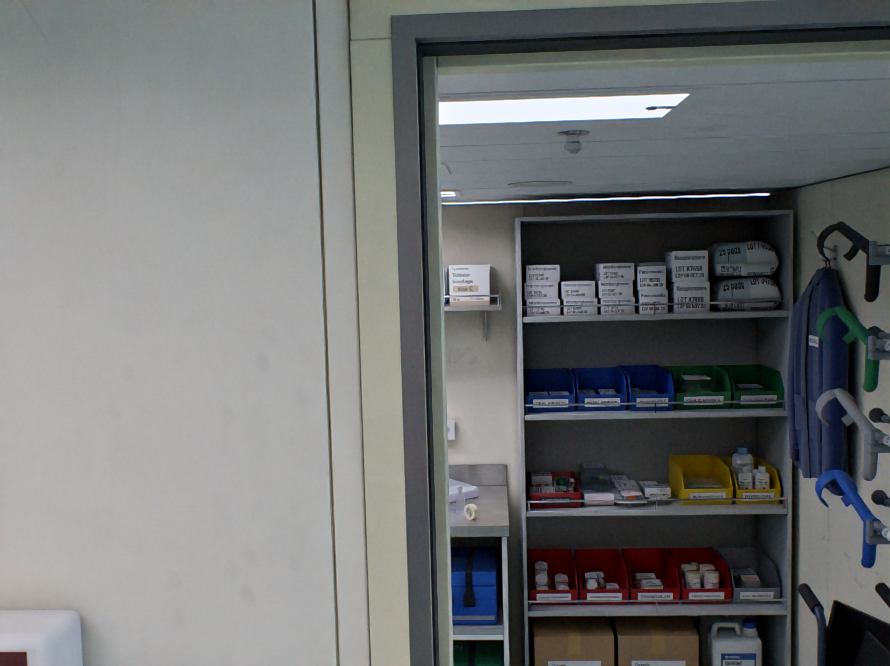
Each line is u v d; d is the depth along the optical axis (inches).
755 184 125.69
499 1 25.83
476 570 137.69
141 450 27.51
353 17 26.06
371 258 26.61
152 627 27.96
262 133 26.55
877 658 88.07
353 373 27.00
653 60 27.68
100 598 27.97
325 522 27.41
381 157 26.35
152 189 26.84
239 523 27.55
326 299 26.88
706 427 152.10
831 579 123.95
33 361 27.45
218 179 26.72
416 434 26.94
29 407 27.58
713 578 141.60
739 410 136.43
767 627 148.02
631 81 47.77
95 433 27.54
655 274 135.81
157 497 27.61
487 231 151.55
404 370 26.80
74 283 27.19
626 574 141.79
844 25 25.73
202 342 27.15
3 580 28.08
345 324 26.89
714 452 152.38
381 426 27.00
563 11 25.73
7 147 26.96
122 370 27.34
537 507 139.86
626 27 25.68
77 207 27.00
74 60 26.64
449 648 29.50
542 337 152.23
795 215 135.55
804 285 132.30
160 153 26.74
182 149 26.70
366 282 26.67
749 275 136.94
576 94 50.49
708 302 134.51
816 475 120.30
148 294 27.11
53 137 26.86
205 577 27.74
